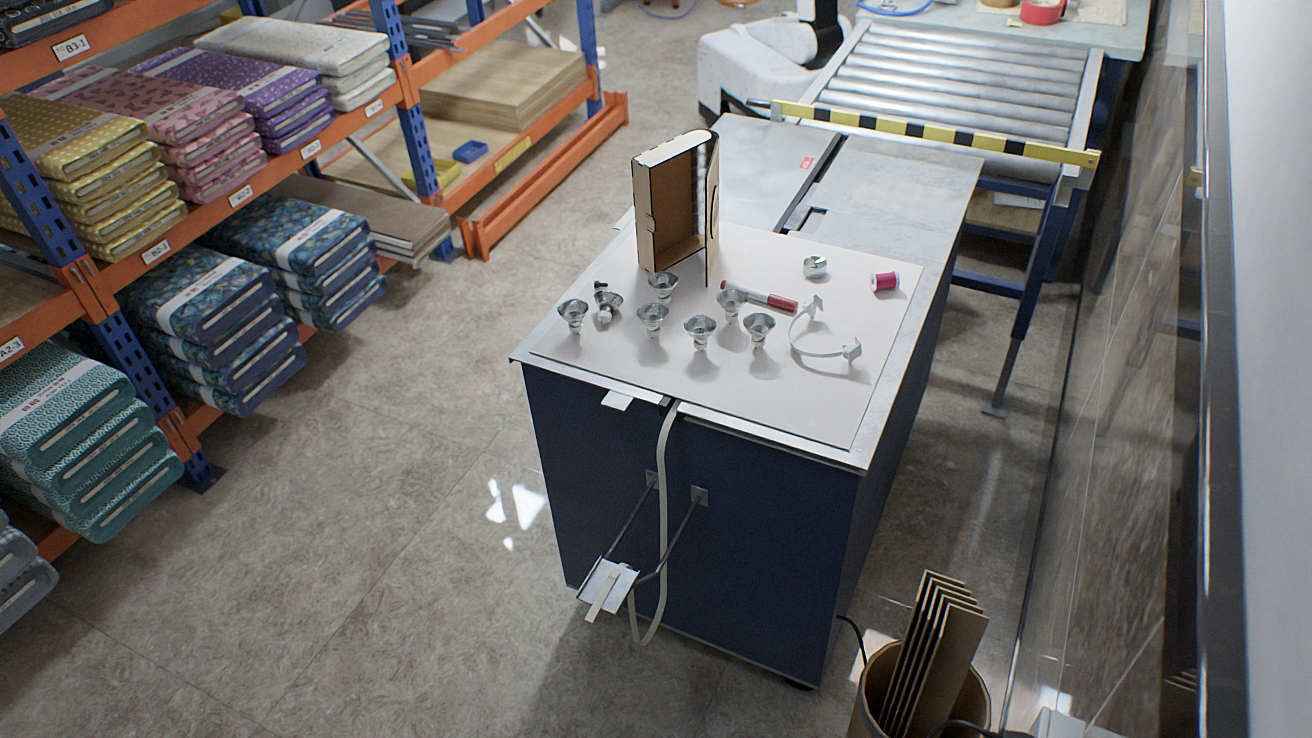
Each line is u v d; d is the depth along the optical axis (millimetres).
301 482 2153
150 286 1956
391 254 2525
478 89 3155
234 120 1953
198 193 1918
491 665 1749
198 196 1922
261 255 2177
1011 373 2302
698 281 1445
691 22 4338
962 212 1564
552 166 3101
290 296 2235
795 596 1404
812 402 1216
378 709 1690
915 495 2014
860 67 2064
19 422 1640
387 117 3706
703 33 4218
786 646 1518
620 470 1405
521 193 3022
